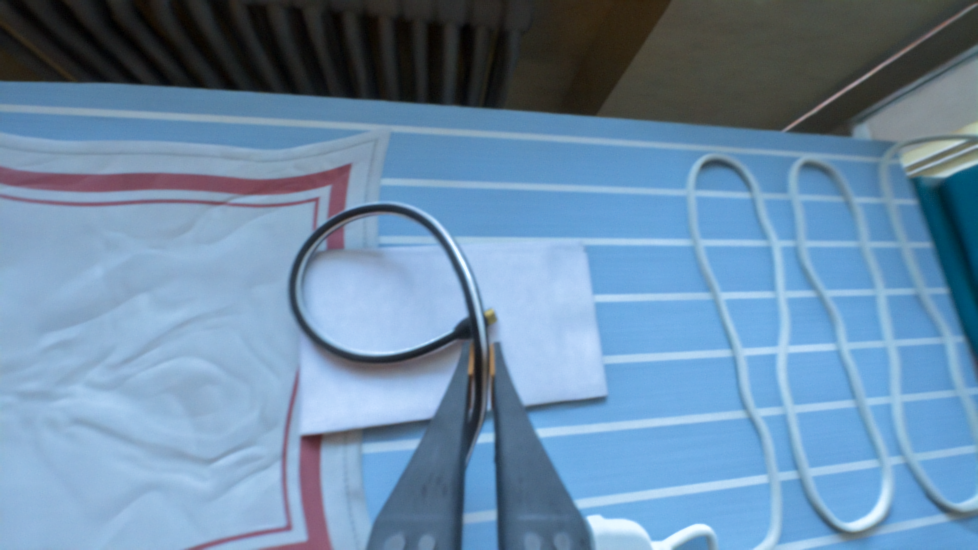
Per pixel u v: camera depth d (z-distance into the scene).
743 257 0.276
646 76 0.544
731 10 0.443
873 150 0.331
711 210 0.282
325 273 0.214
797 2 0.436
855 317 0.281
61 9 0.476
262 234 0.219
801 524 0.233
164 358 0.195
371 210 0.206
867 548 0.237
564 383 0.225
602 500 0.216
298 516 0.188
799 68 0.541
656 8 0.458
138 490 0.179
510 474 0.093
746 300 0.268
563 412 0.225
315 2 0.443
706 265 0.262
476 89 0.575
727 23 0.461
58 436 0.179
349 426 0.197
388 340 0.211
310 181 0.232
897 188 0.324
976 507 0.252
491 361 0.149
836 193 0.309
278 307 0.211
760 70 0.542
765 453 0.238
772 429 0.246
